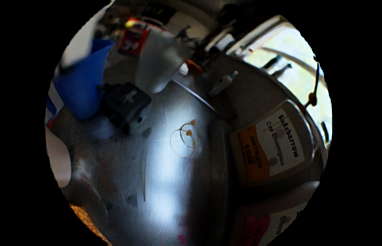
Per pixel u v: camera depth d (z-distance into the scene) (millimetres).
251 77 414
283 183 104
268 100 280
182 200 120
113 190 65
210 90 455
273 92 258
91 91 57
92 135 77
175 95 263
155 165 131
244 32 657
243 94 441
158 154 145
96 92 70
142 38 1120
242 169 162
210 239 61
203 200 142
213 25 3403
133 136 130
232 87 556
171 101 237
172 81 295
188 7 1909
